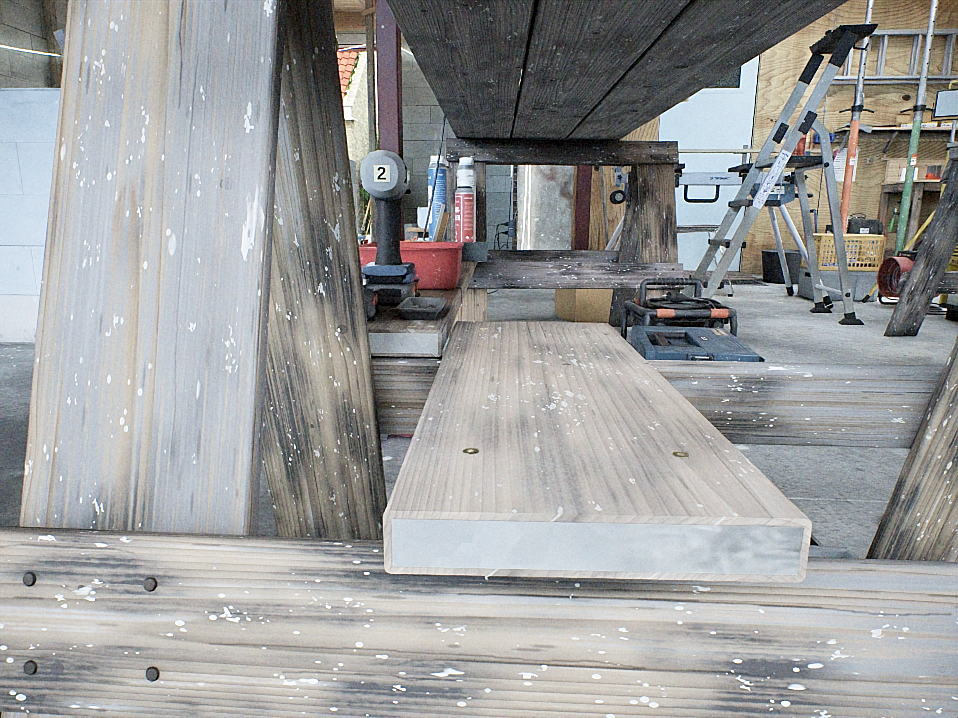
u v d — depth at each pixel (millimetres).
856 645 366
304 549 389
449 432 403
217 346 427
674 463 356
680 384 757
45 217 2585
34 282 2648
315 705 380
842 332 3149
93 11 456
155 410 426
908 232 5543
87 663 390
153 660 388
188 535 403
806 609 369
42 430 429
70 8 458
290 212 656
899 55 5748
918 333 3137
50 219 443
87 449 426
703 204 6179
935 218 2755
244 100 443
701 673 369
